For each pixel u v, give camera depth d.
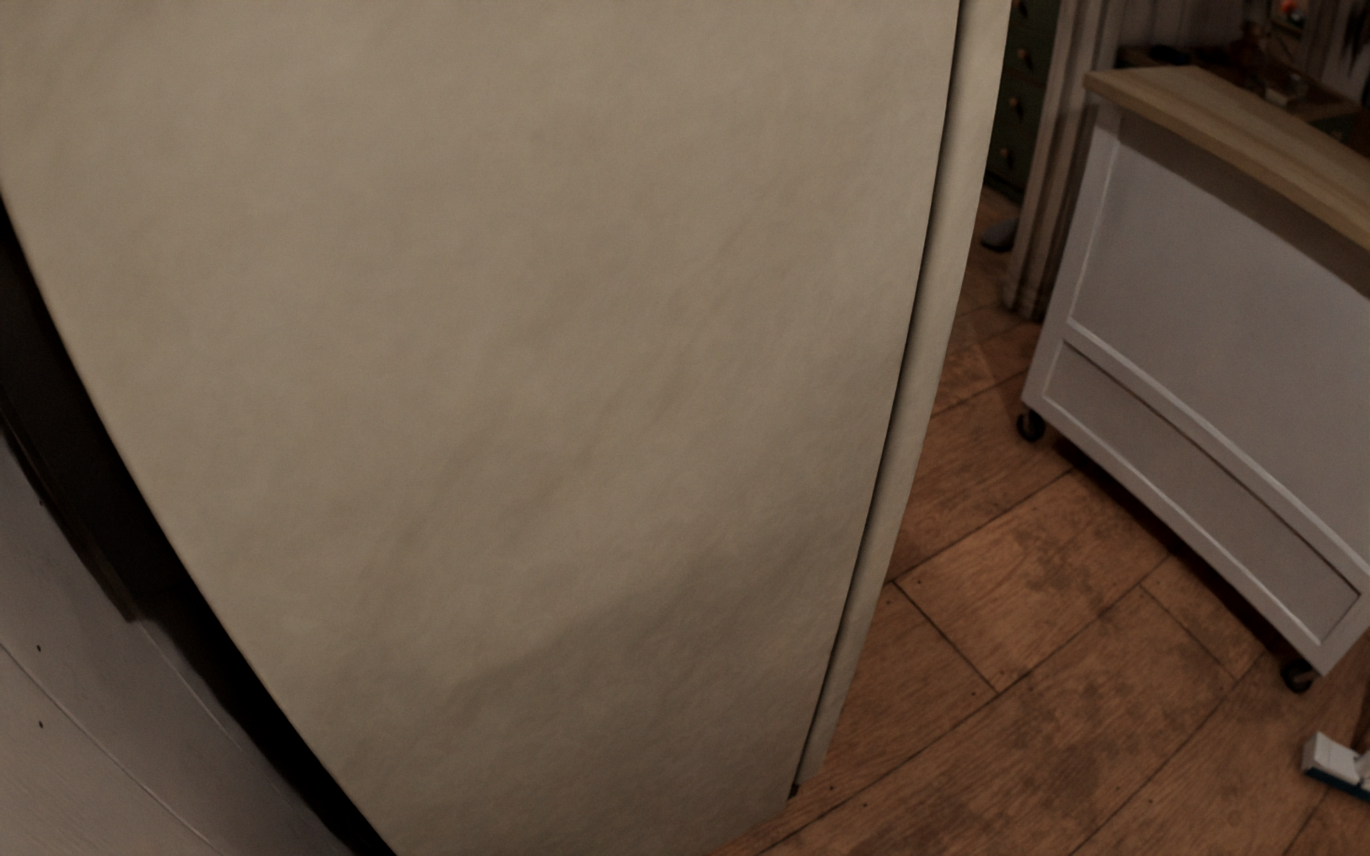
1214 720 1.312
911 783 1.297
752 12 0.374
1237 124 1.158
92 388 0.317
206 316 0.331
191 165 0.287
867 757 1.339
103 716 0.416
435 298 0.391
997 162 2.788
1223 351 1.300
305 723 0.531
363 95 0.310
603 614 0.628
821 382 0.589
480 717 0.633
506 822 0.776
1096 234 1.483
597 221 0.411
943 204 0.542
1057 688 1.406
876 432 0.669
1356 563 1.123
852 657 0.953
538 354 0.445
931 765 1.318
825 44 0.407
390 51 0.303
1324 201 0.945
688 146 0.409
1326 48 2.387
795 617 0.801
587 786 0.811
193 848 0.459
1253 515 1.340
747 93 0.405
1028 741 1.333
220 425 0.367
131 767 0.423
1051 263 2.116
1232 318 1.256
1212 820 1.164
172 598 0.710
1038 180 2.008
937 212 0.548
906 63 0.442
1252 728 1.285
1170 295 1.371
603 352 0.468
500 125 0.351
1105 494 1.757
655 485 0.564
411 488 0.456
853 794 1.290
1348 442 1.093
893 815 1.256
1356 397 1.054
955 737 1.353
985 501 1.756
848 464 0.676
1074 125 1.833
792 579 0.748
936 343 0.636
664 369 0.501
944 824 1.236
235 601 0.435
